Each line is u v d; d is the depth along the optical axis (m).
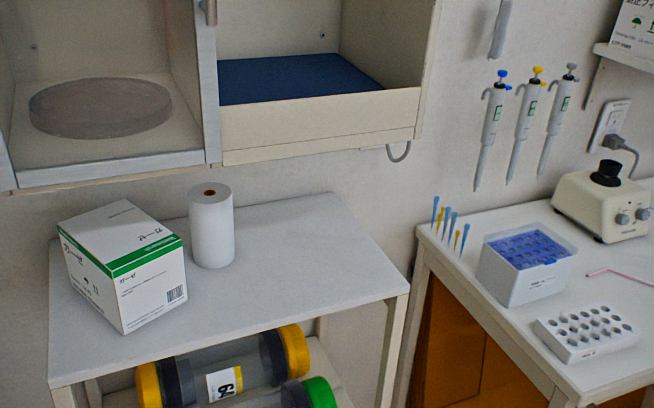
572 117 1.148
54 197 0.786
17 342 0.882
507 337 0.899
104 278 0.628
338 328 1.187
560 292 0.954
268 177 0.915
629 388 0.813
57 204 0.793
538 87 0.938
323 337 1.143
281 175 0.924
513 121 1.084
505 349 0.909
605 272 1.012
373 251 0.831
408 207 1.087
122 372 1.001
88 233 0.661
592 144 1.203
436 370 1.259
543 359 0.825
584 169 1.254
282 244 0.832
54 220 0.803
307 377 1.059
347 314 1.176
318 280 0.765
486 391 1.368
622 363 0.824
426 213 1.117
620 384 0.794
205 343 0.664
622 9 0.997
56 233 0.814
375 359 1.299
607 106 1.156
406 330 1.226
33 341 0.892
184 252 0.801
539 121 1.114
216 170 0.868
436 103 0.982
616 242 1.099
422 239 1.093
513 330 0.877
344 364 1.260
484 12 0.925
